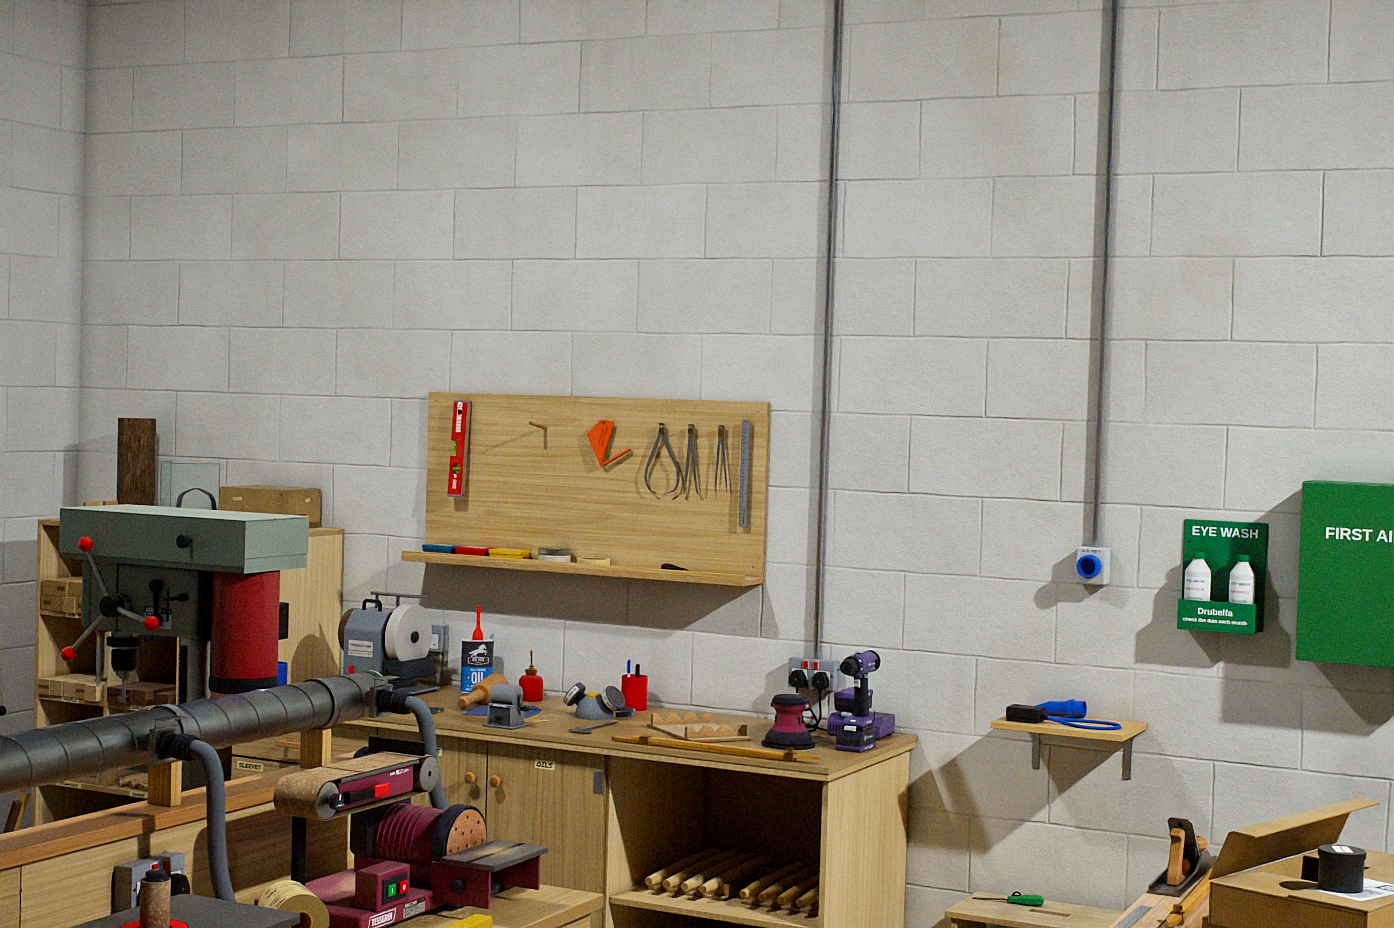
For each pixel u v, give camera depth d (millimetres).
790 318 6042
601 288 6327
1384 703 5305
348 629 6347
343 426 6775
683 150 6192
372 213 6709
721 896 5675
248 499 6687
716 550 6144
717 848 6067
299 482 6860
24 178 7014
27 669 7124
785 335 6050
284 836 4277
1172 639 5550
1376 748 5315
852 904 5541
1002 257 5747
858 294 5944
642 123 6254
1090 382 5640
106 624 4498
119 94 7184
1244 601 5388
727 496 6125
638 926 5837
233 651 4344
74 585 6726
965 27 5785
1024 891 5748
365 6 6708
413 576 6659
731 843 6148
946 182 5818
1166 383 5545
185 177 7057
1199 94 5493
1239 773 5475
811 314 6012
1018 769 5751
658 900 5645
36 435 7115
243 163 6944
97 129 7232
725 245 6134
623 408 6279
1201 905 3941
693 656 6205
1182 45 5511
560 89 6382
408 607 6332
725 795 6154
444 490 6578
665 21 6212
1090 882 5663
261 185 6911
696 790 6134
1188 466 5522
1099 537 5636
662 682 6254
